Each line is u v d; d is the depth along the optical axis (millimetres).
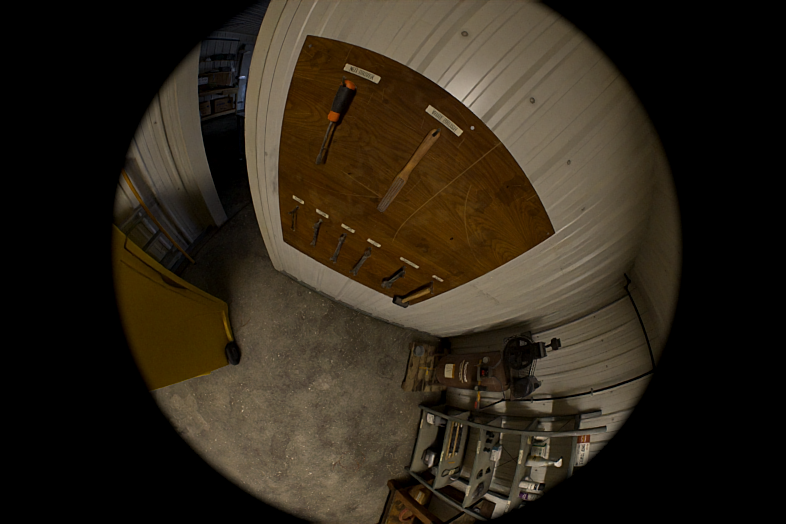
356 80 200
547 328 892
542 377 651
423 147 278
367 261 714
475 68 155
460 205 403
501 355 857
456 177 345
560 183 270
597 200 230
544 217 339
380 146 324
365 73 187
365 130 296
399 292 901
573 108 112
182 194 415
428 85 196
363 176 396
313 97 228
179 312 220
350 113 264
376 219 509
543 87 120
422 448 740
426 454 664
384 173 379
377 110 255
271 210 633
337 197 467
